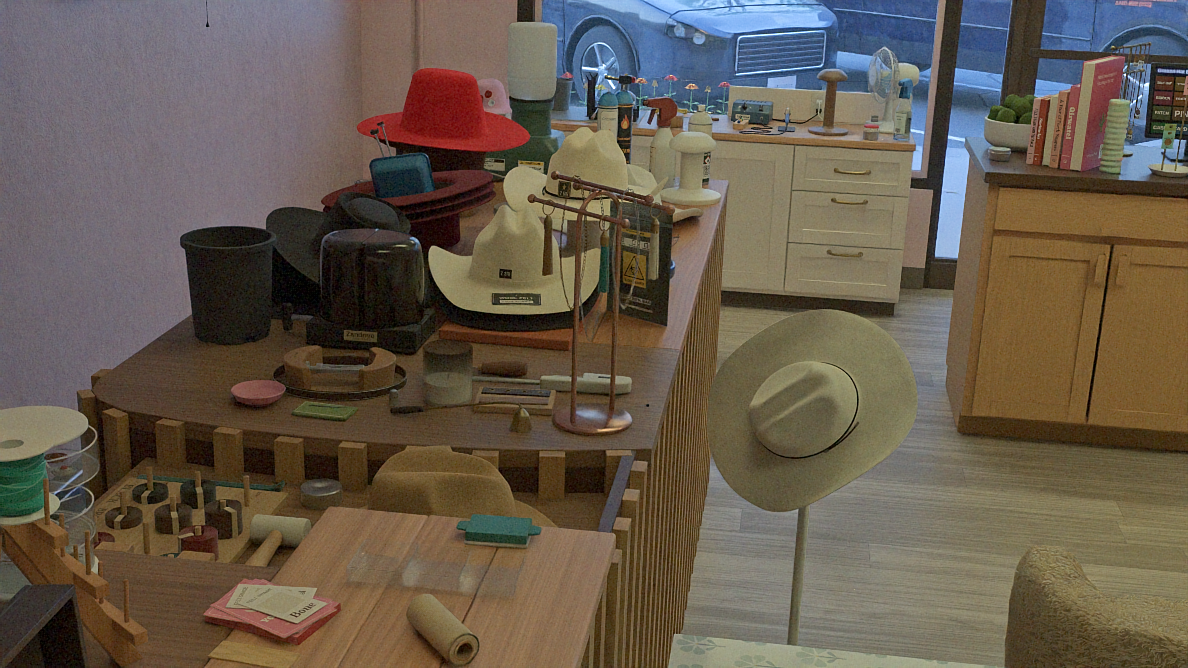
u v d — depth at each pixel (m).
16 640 0.980
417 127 3.453
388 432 2.179
